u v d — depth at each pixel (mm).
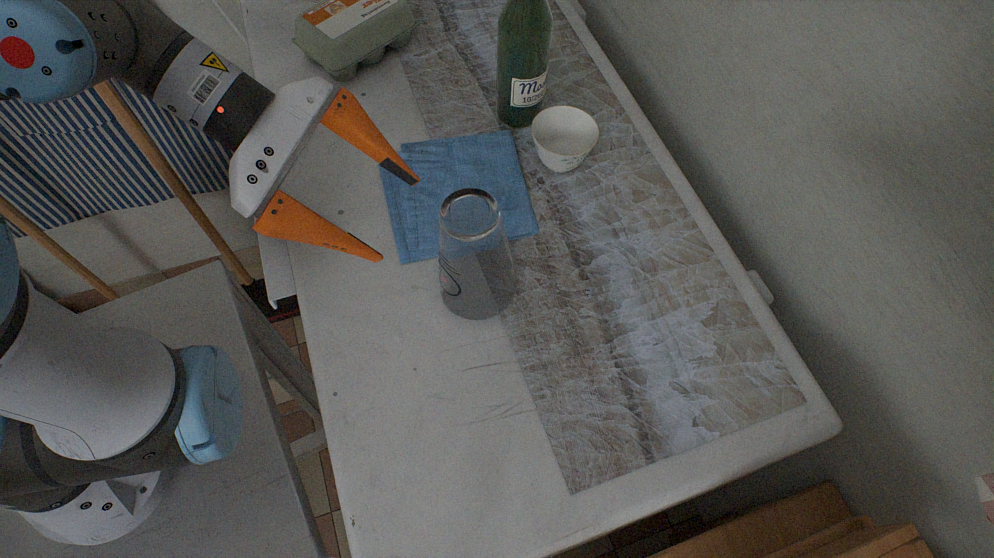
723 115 788
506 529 520
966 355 537
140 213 1315
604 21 1036
